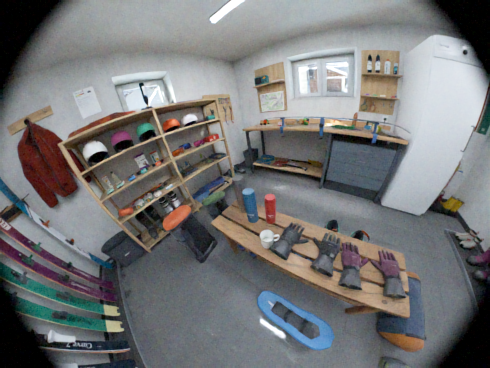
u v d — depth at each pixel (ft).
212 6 1.531
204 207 5.684
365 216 3.512
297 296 2.195
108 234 3.146
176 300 2.335
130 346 1.054
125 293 2.270
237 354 1.301
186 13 1.554
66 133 1.552
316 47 3.226
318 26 2.397
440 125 1.127
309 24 2.377
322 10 1.570
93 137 2.248
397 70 1.872
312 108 5.081
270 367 1.026
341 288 1.225
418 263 1.497
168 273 3.027
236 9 1.779
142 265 3.224
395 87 2.271
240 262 3.241
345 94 4.182
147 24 1.408
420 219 2.402
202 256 3.531
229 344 1.486
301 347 1.252
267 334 1.609
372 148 3.108
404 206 2.828
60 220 1.661
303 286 2.360
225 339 1.580
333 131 3.651
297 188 5.771
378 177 3.372
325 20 1.991
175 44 2.797
